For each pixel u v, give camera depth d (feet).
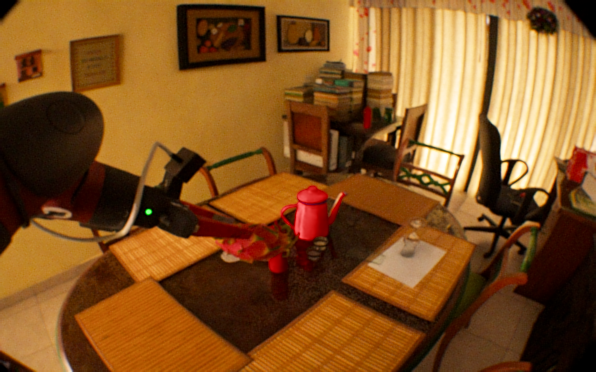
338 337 2.185
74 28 3.722
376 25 8.183
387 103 8.233
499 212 5.623
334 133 6.996
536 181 6.810
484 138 5.379
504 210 5.589
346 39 8.939
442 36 7.137
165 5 4.741
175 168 1.182
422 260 3.009
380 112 7.663
